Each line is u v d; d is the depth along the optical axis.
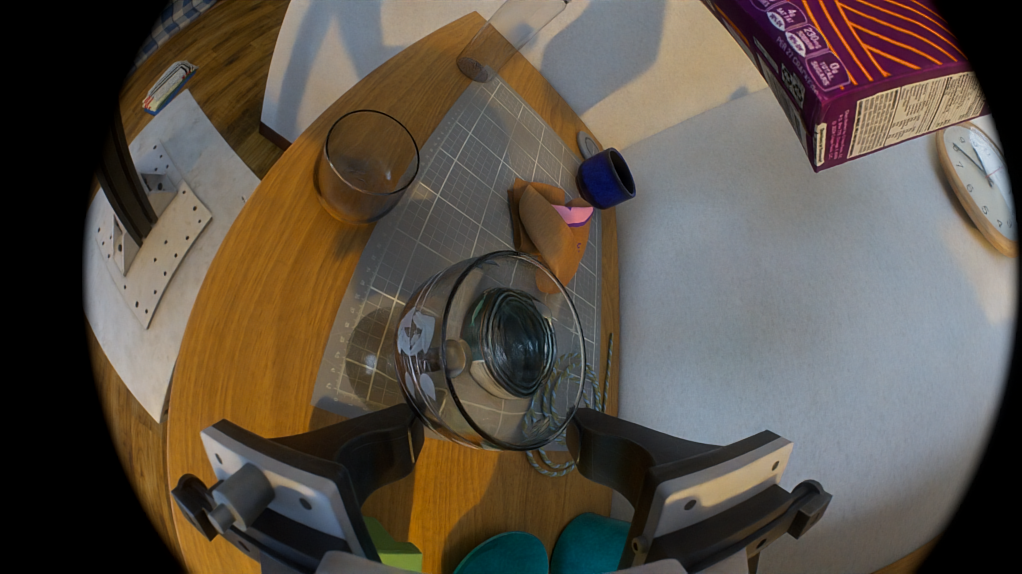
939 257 0.115
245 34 0.398
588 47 0.455
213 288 0.082
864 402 0.163
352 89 0.178
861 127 0.054
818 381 0.220
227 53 0.352
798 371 0.243
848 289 0.228
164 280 0.132
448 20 0.406
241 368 0.088
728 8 0.077
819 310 0.251
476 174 0.276
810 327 0.253
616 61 0.473
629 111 0.571
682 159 0.518
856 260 0.229
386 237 0.185
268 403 0.095
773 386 0.258
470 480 0.181
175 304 0.151
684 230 0.448
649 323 0.418
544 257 0.282
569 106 0.549
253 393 0.090
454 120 0.268
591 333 0.364
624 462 0.082
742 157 0.421
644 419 0.351
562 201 0.333
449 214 0.237
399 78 0.222
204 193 0.208
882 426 0.131
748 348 0.302
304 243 0.137
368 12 0.355
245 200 0.280
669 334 0.388
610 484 0.084
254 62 0.488
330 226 0.154
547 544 0.207
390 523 0.122
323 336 0.136
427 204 0.221
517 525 0.194
